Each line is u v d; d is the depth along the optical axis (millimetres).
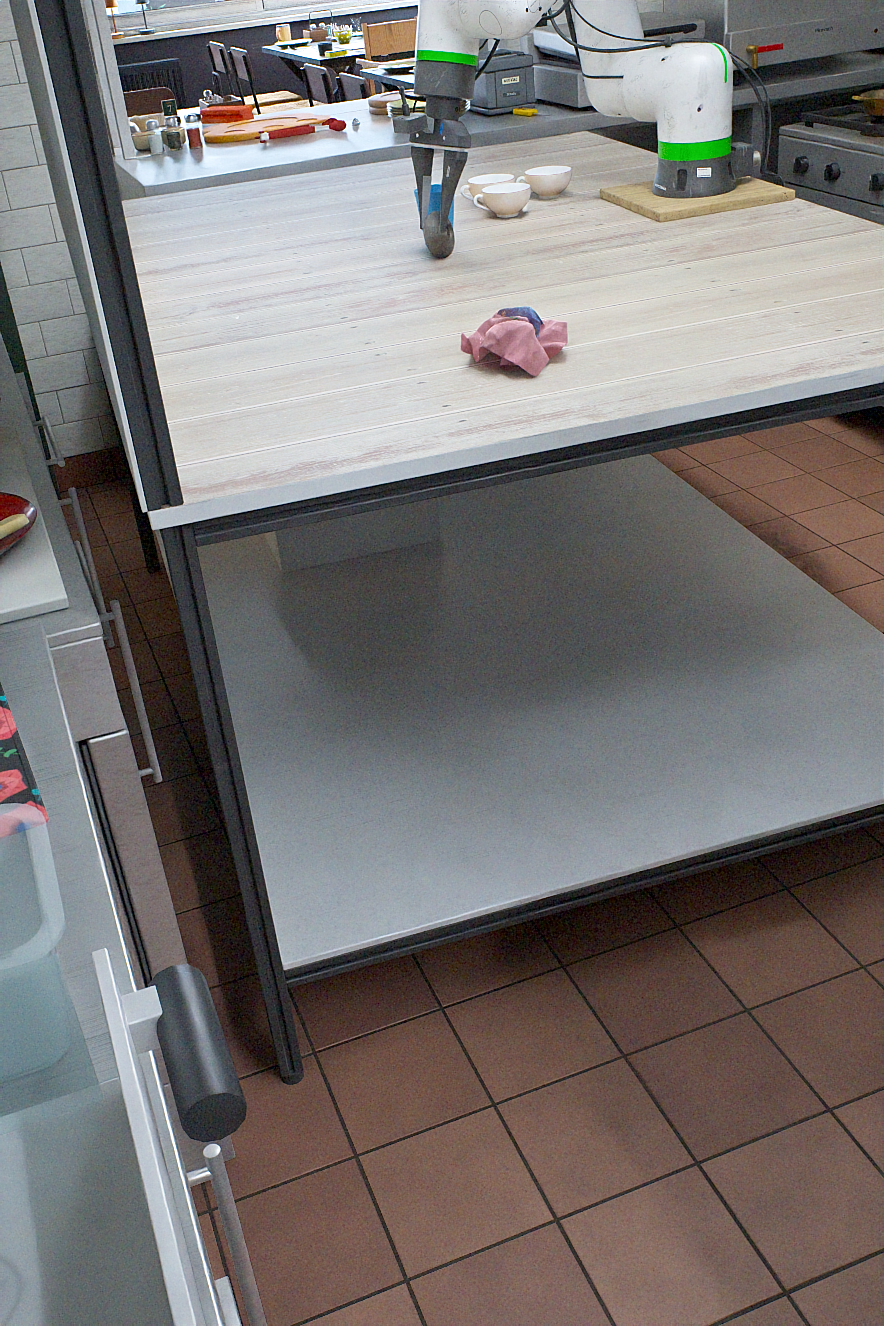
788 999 1960
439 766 2164
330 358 1839
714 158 2403
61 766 1065
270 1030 1874
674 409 1552
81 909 908
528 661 2429
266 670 2489
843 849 2242
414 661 2467
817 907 2125
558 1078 1872
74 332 3799
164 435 1388
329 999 2048
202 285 2270
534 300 1998
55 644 1327
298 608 2696
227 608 2726
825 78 3685
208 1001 597
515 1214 1687
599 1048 1912
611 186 2669
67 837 981
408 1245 1662
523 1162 1756
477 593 2681
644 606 2569
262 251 2453
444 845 1984
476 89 3623
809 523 3340
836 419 3931
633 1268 1607
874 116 3480
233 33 8293
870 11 3719
